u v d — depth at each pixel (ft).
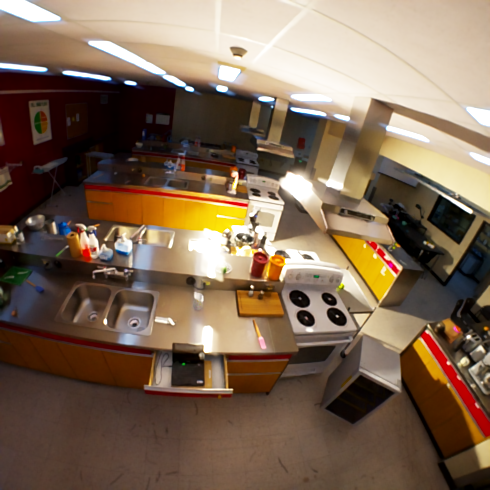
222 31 2.950
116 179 12.155
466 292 17.169
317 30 2.135
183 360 4.914
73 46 4.141
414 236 16.700
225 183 14.748
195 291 6.560
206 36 3.326
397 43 1.677
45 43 3.560
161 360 4.993
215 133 28.900
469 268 19.888
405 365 8.146
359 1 1.286
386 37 1.666
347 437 6.215
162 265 6.410
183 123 27.553
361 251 14.822
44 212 12.799
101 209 12.365
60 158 14.144
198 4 2.056
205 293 6.590
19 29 2.440
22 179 11.070
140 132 27.215
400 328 11.296
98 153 16.154
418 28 1.268
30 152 11.362
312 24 2.017
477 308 13.307
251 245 9.007
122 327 5.585
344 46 2.325
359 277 14.883
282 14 1.972
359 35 1.868
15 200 10.697
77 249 5.652
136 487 4.108
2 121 8.369
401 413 7.028
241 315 6.149
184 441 5.449
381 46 1.896
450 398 5.723
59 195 15.138
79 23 2.605
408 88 2.775
